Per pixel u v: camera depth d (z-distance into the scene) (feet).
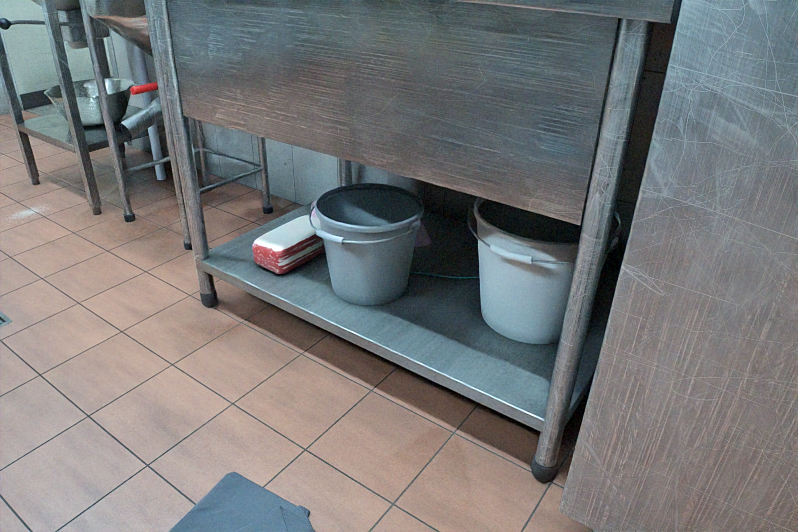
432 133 2.803
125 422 3.590
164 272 5.203
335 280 4.004
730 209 1.658
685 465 2.092
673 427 2.060
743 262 1.694
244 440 3.497
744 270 1.701
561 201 2.549
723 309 1.786
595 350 3.612
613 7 1.968
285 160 6.429
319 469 3.322
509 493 3.202
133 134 5.231
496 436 3.576
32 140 8.478
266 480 3.241
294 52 3.109
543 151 2.504
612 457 2.278
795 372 1.726
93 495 3.101
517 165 2.605
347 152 3.178
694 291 1.819
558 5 2.074
